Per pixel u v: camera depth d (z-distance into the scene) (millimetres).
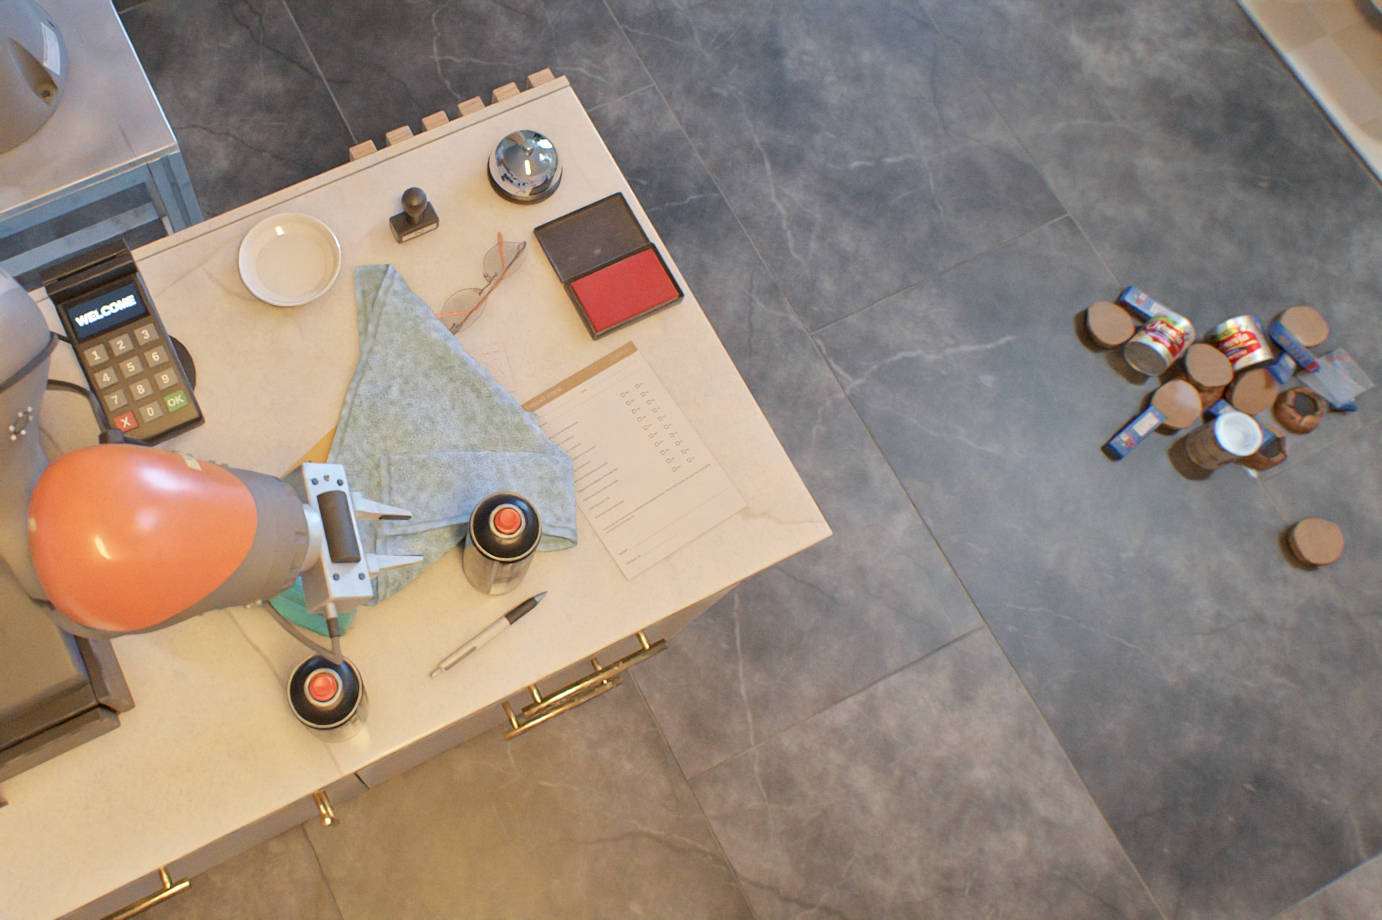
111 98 1426
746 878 1979
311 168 2381
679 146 2415
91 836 1130
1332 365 2276
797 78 2473
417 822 1996
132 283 1168
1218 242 2374
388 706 1174
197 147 2390
